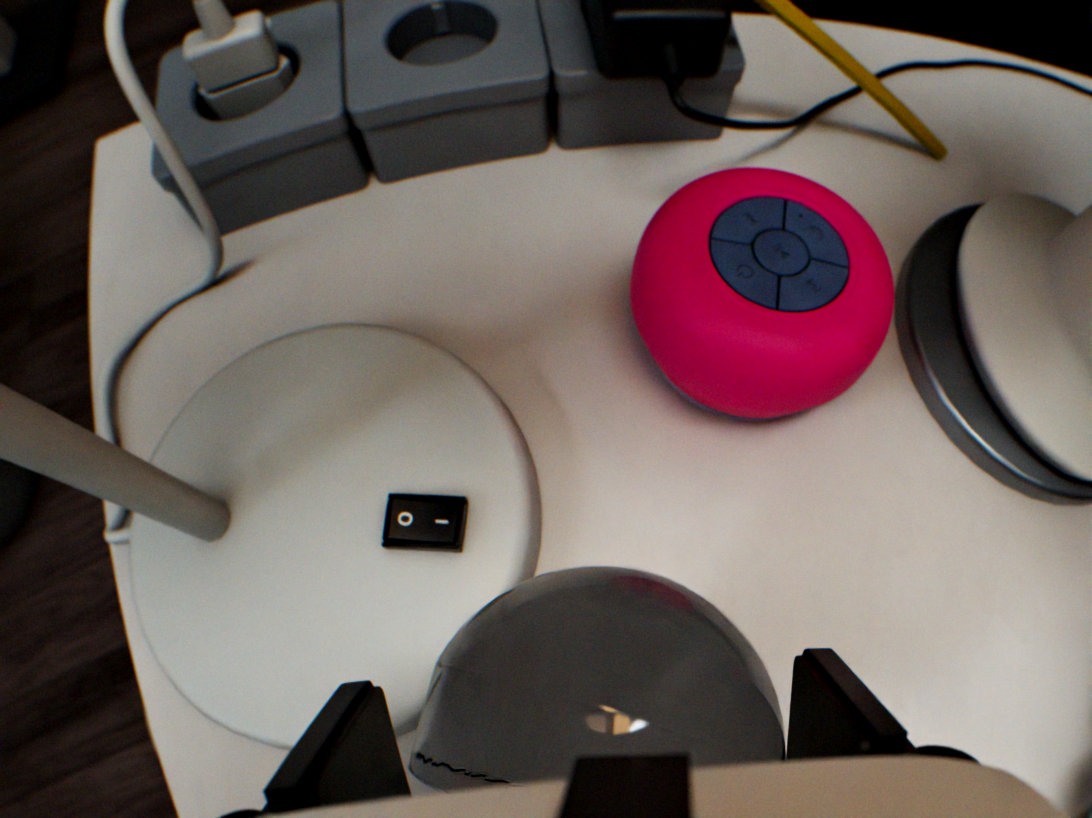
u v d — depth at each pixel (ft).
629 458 0.661
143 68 1.346
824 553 0.748
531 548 0.615
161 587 0.473
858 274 0.527
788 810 0.181
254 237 0.459
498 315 0.581
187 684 0.503
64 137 1.298
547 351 0.607
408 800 0.170
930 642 0.808
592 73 0.439
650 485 0.673
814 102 0.619
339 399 0.498
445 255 0.544
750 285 0.501
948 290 0.692
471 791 0.176
